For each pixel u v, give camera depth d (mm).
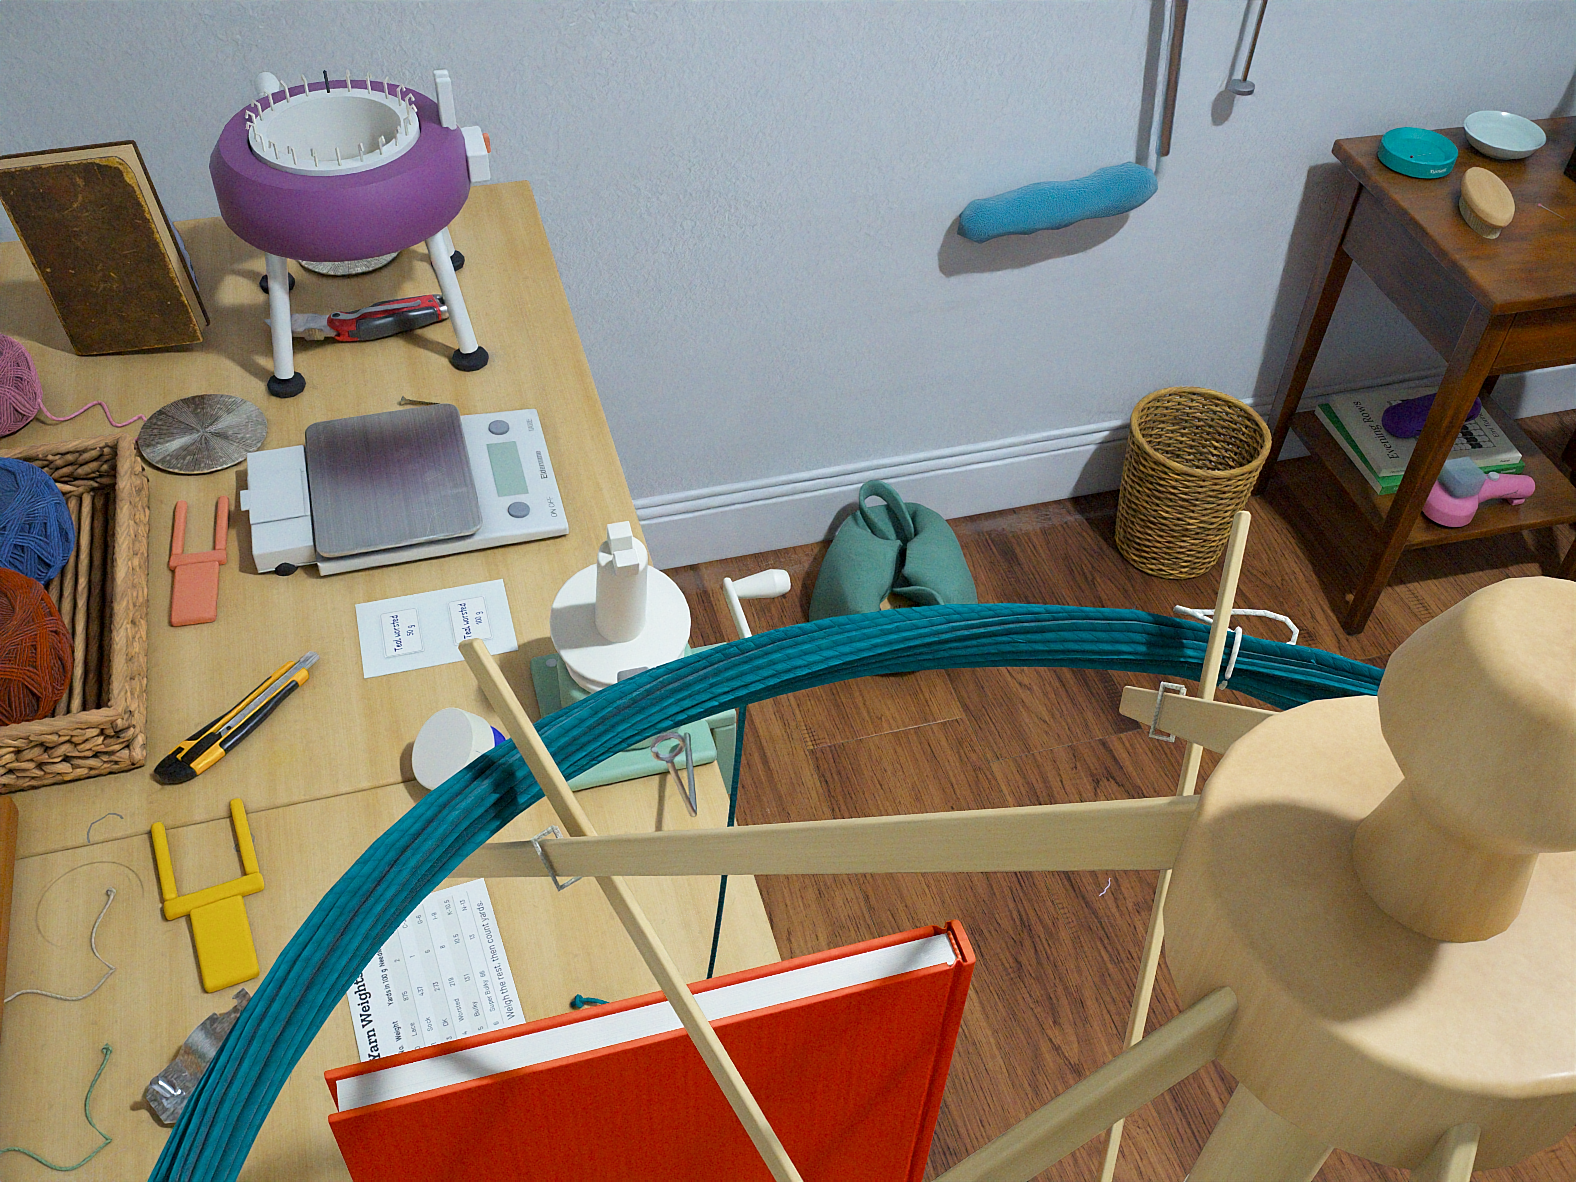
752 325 1948
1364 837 212
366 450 1188
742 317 1934
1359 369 2341
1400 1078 193
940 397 2131
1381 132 2017
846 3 1670
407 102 1231
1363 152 1927
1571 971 202
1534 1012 198
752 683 515
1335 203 2084
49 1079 843
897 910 1800
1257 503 2344
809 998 552
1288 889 210
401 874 444
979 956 1760
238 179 1175
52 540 1071
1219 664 501
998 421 2198
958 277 1988
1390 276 1921
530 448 1220
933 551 2031
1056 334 2109
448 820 455
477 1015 879
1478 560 2269
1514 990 200
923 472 2216
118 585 1034
